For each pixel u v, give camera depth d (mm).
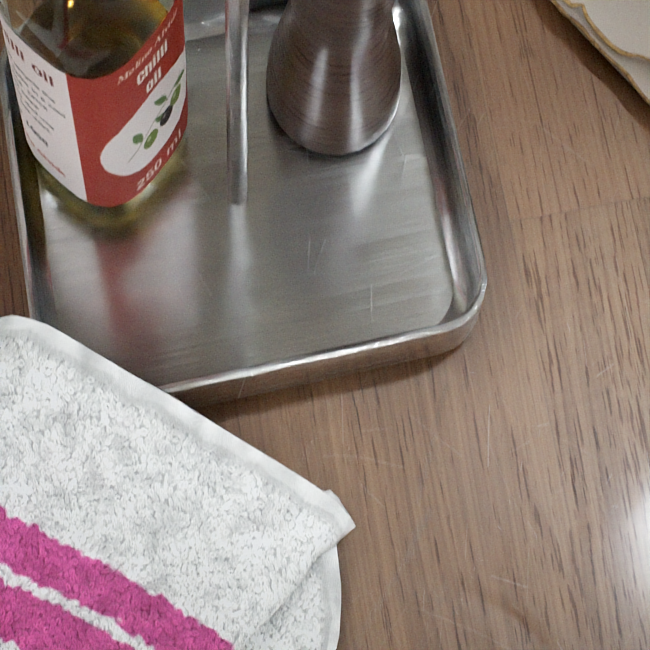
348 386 669
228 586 624
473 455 663
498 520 657
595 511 659
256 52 704
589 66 713
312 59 645
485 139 701
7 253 679
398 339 646
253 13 707
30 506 635
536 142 702
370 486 658
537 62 712
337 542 639
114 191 654
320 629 632
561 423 668
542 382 673
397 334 647
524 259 687
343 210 686
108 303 671
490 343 677
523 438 666
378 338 646
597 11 707
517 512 658
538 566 652
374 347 645
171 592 624
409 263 680
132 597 622
